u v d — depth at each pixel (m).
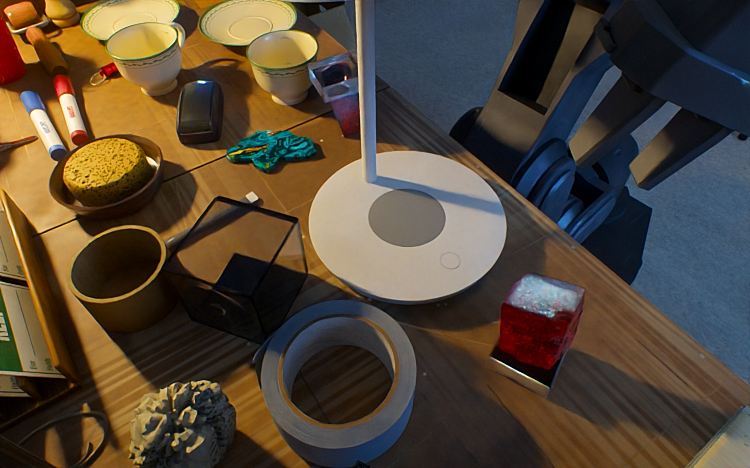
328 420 0.376
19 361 0.367
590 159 0.287
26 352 0.378
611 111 0.274
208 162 0.558
